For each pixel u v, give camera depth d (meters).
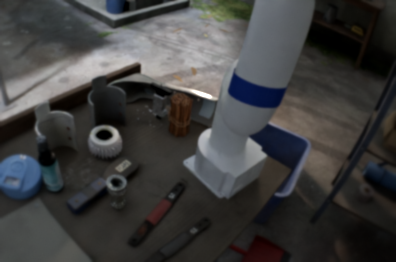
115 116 0.783
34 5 3.461
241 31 3.477
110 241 0.489
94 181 0.582
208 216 0.574
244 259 1.196
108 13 3.181
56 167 0.531
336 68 3.024
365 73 3.035
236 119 0.454
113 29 3.091
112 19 3.068
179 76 2.489
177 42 3.013
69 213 0.523
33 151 0.640
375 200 1.271
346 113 2.326
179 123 0.747
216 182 0.615
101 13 3.170
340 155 1.881
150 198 0.595
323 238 1.307
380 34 3.288
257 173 0.663
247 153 0.643
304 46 3.385
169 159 0.700
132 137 0.745
